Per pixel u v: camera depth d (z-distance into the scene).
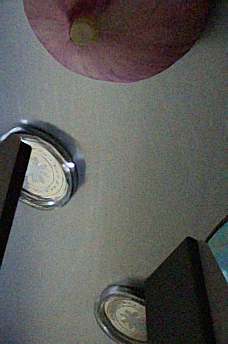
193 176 0.242
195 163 0.238
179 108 0.227
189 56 0.213
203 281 0.075
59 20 0.173
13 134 0.074
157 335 0.075
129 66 0.182
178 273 0.079
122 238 0.280
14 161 0.068
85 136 0.255
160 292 0.081
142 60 0.181
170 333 0.073
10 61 0.250
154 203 0.259
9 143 0.071
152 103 0.231
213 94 0.217
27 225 0.306
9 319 0.365
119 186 0.263
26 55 0.244
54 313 0.340
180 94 0.223
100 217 0.279
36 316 0.350
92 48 0.174
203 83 0.216
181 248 0.082
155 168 0.248
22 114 0.264
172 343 0.071
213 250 0.229
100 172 0.263
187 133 0.231
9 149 0.070
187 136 0.232
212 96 0.218
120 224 0.276
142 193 0.259
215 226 0.251
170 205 0.256
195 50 0.210
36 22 0.186
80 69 0.190
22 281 0.336
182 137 0.233
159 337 0.075
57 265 0.314
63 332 0.347
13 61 0.249
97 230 0.285
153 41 0.175
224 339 0.066
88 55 0.179
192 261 0.078
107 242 0.287
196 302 0.071
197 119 0.226
